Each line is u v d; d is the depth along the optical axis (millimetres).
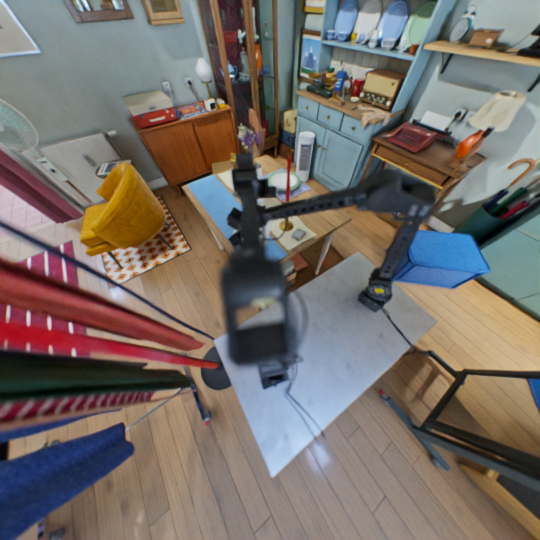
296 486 1006
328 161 2179
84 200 2065
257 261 235
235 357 211
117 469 1051
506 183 1442
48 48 1393
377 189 369
